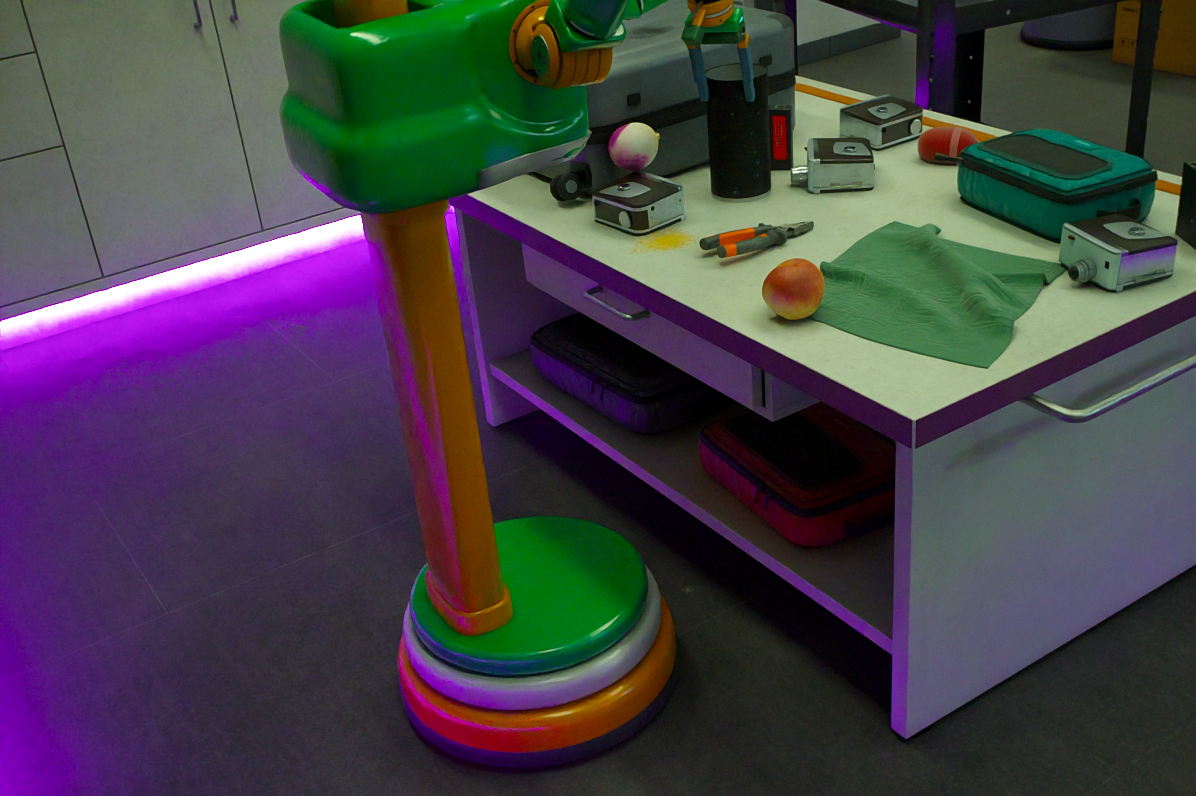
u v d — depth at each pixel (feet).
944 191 7.019
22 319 10.933
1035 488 5.919
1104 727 6.095
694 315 6.055
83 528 8.412
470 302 8.593
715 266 6.441
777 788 5.956
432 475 5.788
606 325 7.026
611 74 7.080
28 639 7.444
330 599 7.509
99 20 10.213
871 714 6.309
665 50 7.275
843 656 6.687
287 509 8.384
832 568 6.479
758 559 6.713
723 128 6.981
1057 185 6.197
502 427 9.042
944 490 5.555
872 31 16.533
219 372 10.195
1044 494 5.976
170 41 10.556
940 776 5.928
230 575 7.808
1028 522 5.988
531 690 6.018
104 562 8.051
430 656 6.248
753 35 7.521
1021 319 5.654
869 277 6.035
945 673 6.067
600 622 6.142
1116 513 6.374
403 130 4.797
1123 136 12.896
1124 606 6.746
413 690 6.345
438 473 5.756
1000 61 15.478
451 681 6.123
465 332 10.410
